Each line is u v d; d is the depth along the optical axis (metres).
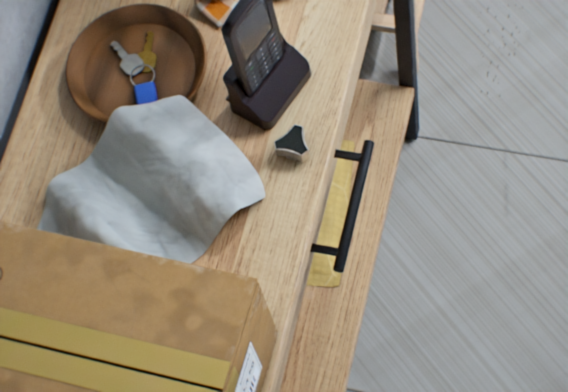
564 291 2.024
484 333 2.010
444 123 2.170
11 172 1.304
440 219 2.098
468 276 2.052
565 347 1.987
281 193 1.262
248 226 1.251
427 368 1.997
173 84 1.320
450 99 2.188
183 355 1.052
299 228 1.244
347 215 1.327
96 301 1.081
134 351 1.059
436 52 2.229
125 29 1.354
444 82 2.203
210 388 1.043
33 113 1.331
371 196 1.922
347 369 1.815
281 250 1.237
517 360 1.986
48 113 1.329
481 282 2.045
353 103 1.991
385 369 2.003
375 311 2.045
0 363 1.067
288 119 1.295
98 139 1.309
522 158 2.128
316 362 1.824
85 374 1.055
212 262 1.239
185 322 1.065
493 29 2.235
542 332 2.000
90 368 1.057
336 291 1.865
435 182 2.126
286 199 1.258
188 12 1.362
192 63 1.328
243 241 1.245
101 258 1.097
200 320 1.064
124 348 1.061
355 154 1.355
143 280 1.085
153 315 1.070
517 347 1.995
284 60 1.285
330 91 1.303
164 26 1.350
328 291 1.866
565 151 2.124
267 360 1.177
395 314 2.039
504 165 2.126
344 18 1.338
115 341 1.064
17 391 1.056
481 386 1.975
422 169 2.139
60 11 1.380
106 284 1.087
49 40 1.366
